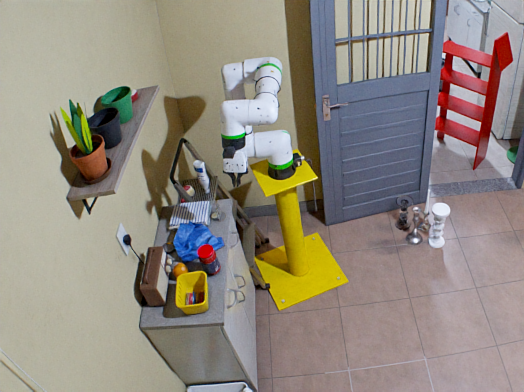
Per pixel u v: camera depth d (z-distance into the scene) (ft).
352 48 8.450
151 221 6.625
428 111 9.556
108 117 4.549
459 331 8.870
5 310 2.596
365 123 9.288
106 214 4.954
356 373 8.167
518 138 13.742
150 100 5.256
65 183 3.927
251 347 7.640
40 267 3.277
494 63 10.285
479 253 10.360
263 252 10.229
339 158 9.597
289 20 7.787
